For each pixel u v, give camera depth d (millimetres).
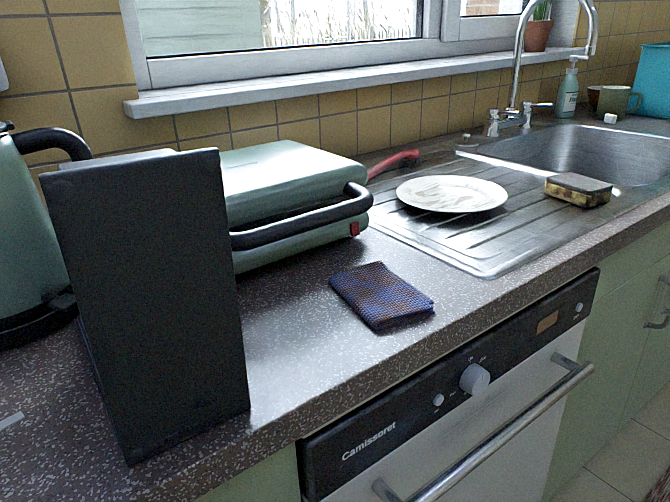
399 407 558
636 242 888
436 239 722
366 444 543
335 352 481
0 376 465
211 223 329
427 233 743
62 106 753
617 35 1681
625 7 1649
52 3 701
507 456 837
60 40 722
